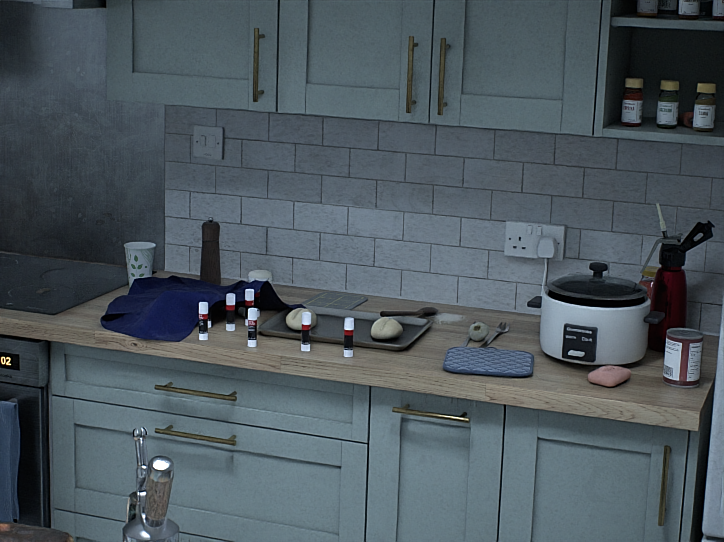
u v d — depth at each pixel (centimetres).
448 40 308.1
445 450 300.8
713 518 270.5
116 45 336.2
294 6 318.8
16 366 328.5
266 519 319.3
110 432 329.1
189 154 371.3
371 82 316.9
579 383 291.5
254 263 371.0
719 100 320.0
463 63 308.7
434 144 347.7
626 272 337.4
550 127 304.1
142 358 321.3
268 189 365.5
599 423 287.0
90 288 356.1
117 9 334.2
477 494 299.3
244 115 363.7
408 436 303.1
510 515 297.7
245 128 364.3
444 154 347.3
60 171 385.9
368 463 308.0
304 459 312.0
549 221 341.5
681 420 276.9
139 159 376.8
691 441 281.1
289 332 316.4
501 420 294.2
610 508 290.6
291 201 363.9
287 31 320.6
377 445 305.2
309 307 340.2
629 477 287.9
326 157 358.2
